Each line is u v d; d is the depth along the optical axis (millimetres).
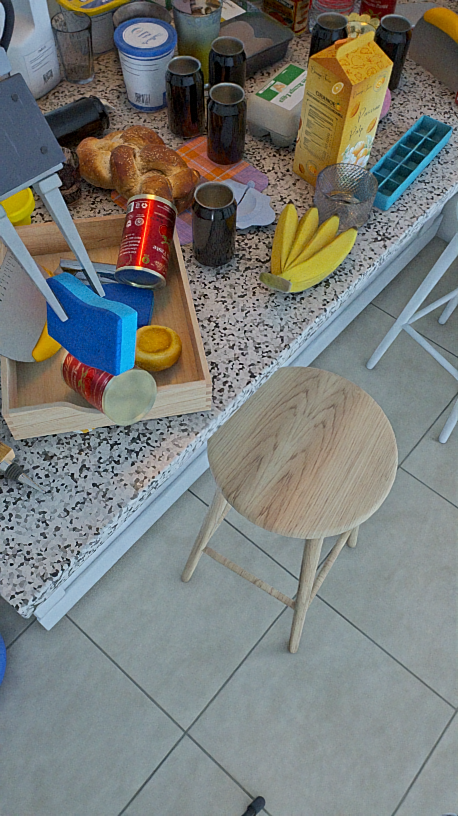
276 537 1741
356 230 969
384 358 2058
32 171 555
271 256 984
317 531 1058
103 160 1048
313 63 947
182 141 1151
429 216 1105
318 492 1093
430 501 1809
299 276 941
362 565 1709
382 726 1512
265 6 1322
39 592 737
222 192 945
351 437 1150
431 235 2297
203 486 1812
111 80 1237
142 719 1504
